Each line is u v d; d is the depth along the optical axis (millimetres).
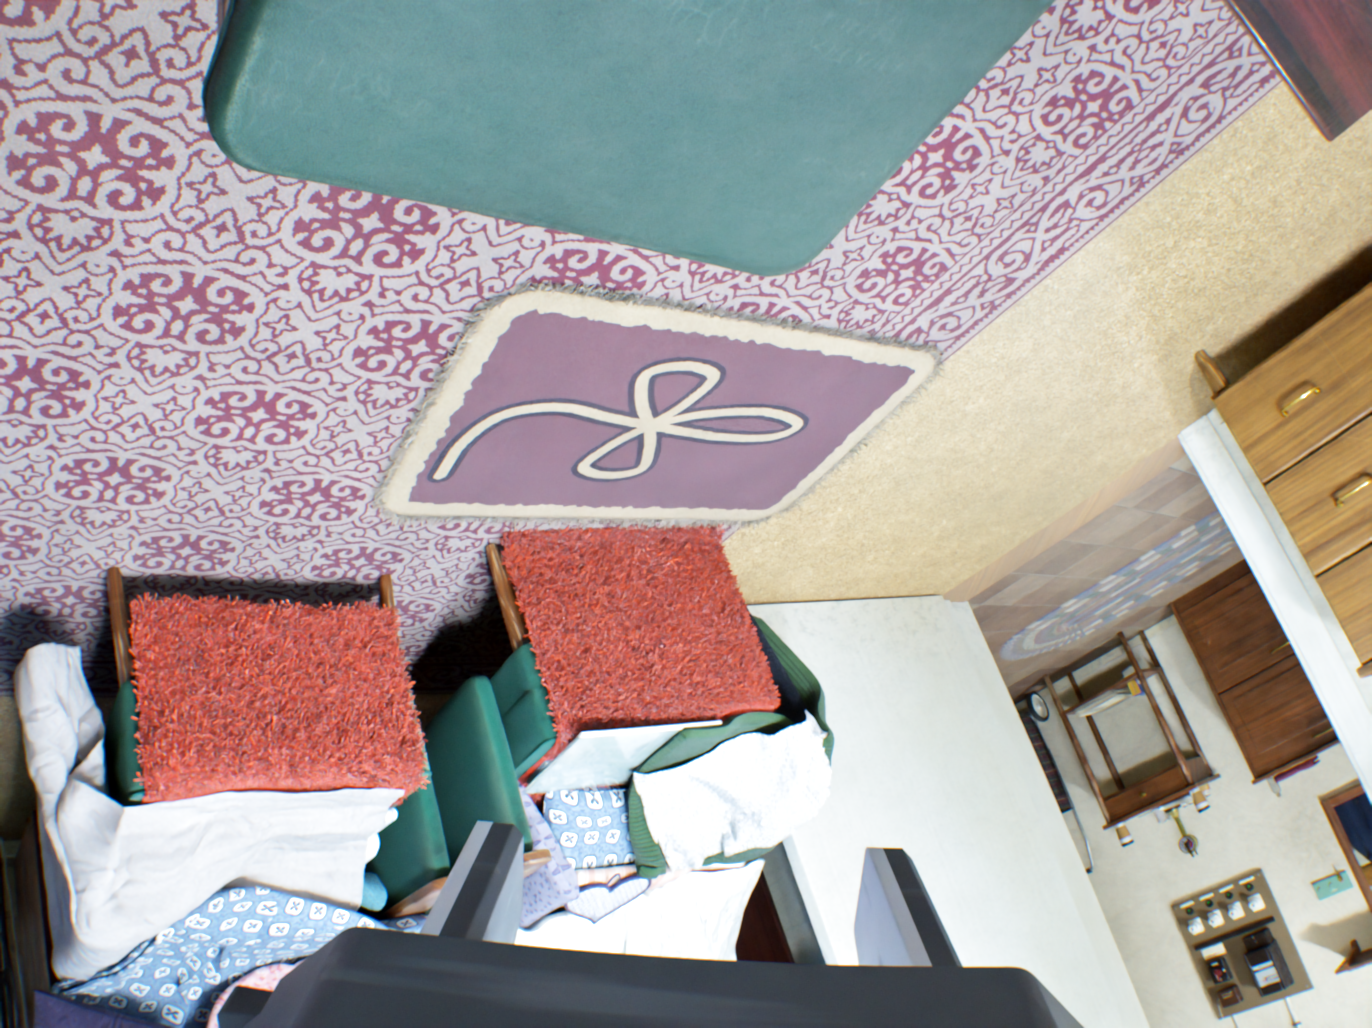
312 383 1341
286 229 1097
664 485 1906
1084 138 1402
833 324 1630
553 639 1803
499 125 567
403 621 2064
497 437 1593
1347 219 1866
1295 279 2027
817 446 1967
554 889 1784
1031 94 1289
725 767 1956
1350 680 2204
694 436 1785
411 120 543
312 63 490
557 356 1464
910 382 1864
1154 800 4376
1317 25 430
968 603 3269
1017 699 5200
